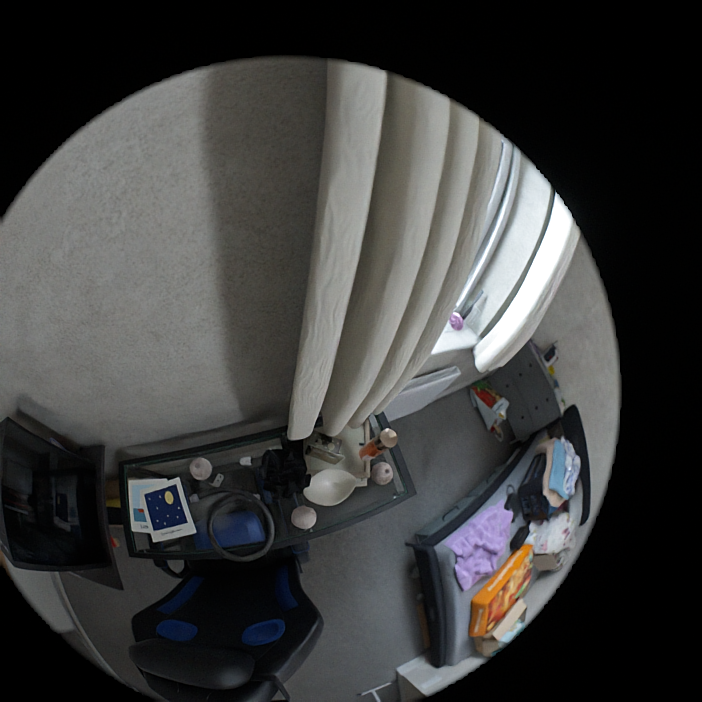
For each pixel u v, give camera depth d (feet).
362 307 0.856
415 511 3.619
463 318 2.472
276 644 0.655
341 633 2.214
